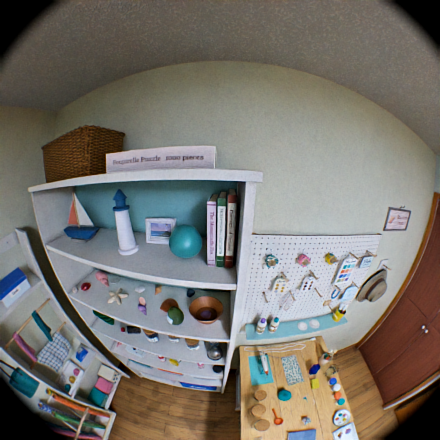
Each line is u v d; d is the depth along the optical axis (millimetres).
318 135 498
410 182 498
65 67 179
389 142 454
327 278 676
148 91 464
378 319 925
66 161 308
